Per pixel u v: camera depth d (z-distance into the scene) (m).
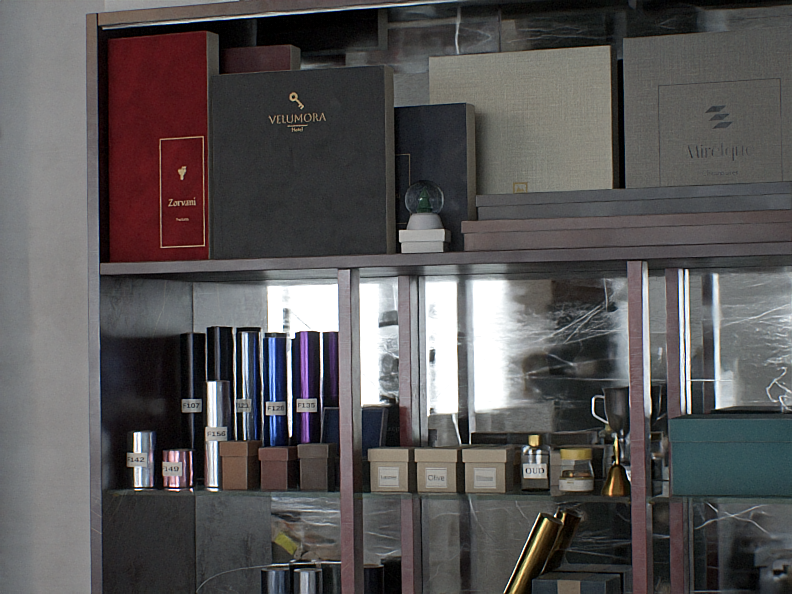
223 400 2.995
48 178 3.409
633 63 2.933
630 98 2.933
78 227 3.386
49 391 3.399
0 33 3.450
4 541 3.423
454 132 2.885
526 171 2.983
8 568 3.419
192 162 2.939
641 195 2.706
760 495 2.669
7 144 3.440
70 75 3.399
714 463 2.688
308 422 3.120
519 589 2.991
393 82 2.887
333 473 2.942
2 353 3.433
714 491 2.687
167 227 2.954
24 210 3.425
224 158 2.922
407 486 2.839
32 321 3.414
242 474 2.926
